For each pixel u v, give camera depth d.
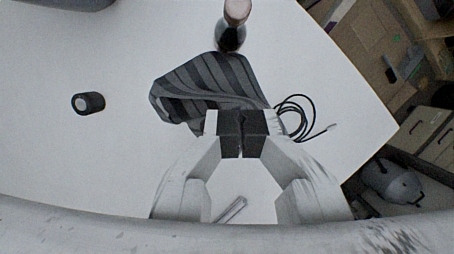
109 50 0.320
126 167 0.421
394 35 1.002
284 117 0.374
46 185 0.449
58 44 0.311
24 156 0.412
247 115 0.060
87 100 0.307
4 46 0.305
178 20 0.303
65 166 0.422
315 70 0.337
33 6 0.280
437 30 0.853
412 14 0.875
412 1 0.846
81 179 0.437
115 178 0.434
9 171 0.434
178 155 0.407
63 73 0.333
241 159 0.413
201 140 0.052
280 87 0.350
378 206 1.313
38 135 0.387
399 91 1.145
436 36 0.844
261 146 0.058
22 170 0.431
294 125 0.381
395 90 1.144
